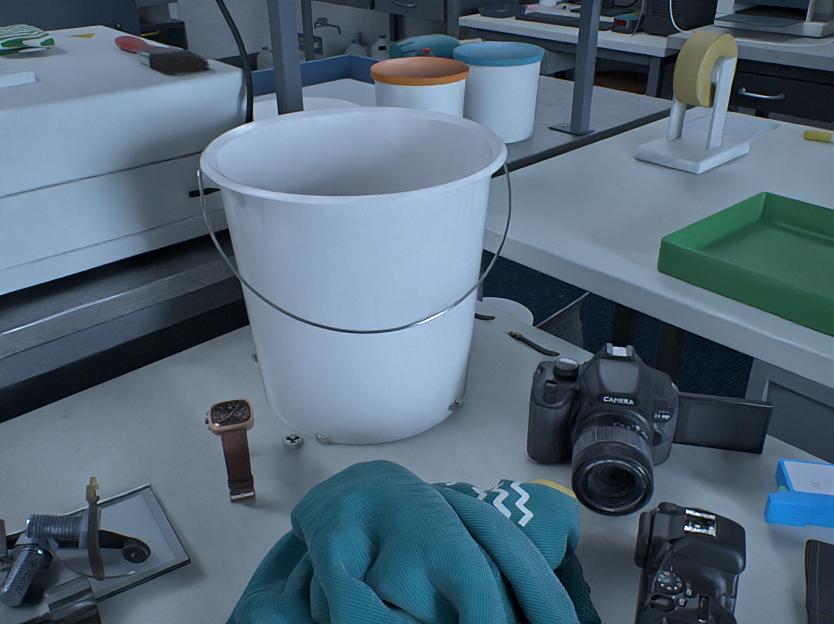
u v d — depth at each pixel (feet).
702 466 2.433
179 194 3.125
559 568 1.966
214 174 2.217
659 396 2.311
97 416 2.698
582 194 3.737
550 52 10.687
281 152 2.755
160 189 3.066
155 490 2.370
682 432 2.499
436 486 1.856
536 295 9.204
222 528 2.228
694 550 1.761
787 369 2.594
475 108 4.387
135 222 3.047
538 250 3.222
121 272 3.066
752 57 8.335
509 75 4.256
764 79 8.432
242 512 2.282
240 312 3.747
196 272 3.103
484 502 1.812
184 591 2.037
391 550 1.658
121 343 3.077
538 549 1.836
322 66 5.637
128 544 2.038
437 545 1.627
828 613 1.937
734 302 2.790
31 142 2.706
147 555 2.035
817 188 3.753
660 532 1.823
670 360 5.611
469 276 2.429
